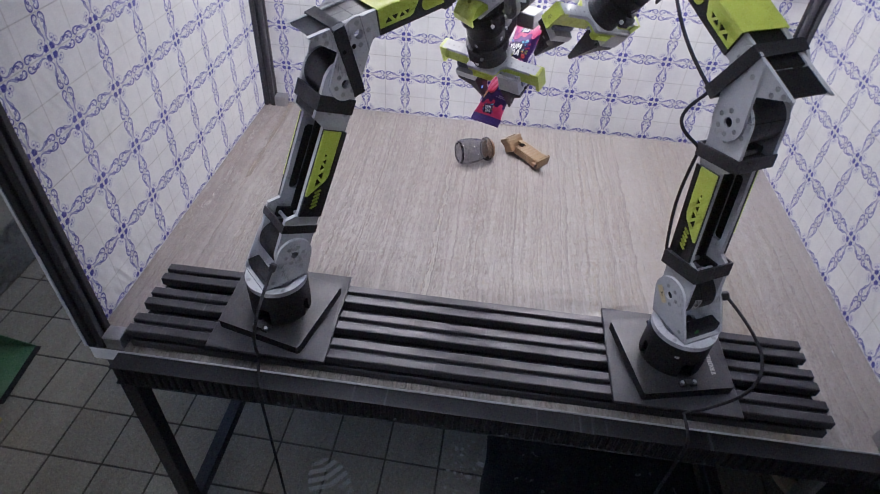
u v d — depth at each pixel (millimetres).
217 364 912
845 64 1136
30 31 734
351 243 1141
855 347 1000
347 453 1664
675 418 873
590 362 903
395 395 887
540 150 1437
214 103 1257
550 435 874
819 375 950
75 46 816
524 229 1200
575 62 1393
